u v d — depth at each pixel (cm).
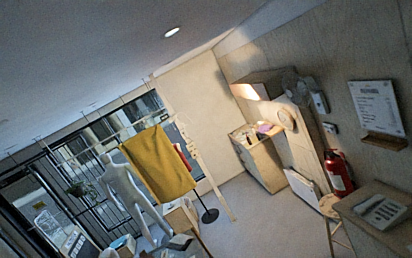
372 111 123.2
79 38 54.1
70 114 214.4
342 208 145.5
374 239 122.5
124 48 85.0
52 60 58.7
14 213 367.0
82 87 115.9
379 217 125.4
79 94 131.8
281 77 173.5
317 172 211.9
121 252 341.9
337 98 147.0
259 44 207.0
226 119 392.9
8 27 36.0
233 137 363.3
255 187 356.8
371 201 133.9
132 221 398.4
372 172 153.4
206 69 368.9
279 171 314.6
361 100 126.2
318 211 256.1
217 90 379.5
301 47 153.8
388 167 137.5
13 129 130.0
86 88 124.9
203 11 93.2
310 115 185.7
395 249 111.3
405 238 113.6
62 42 51.3
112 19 53.4
